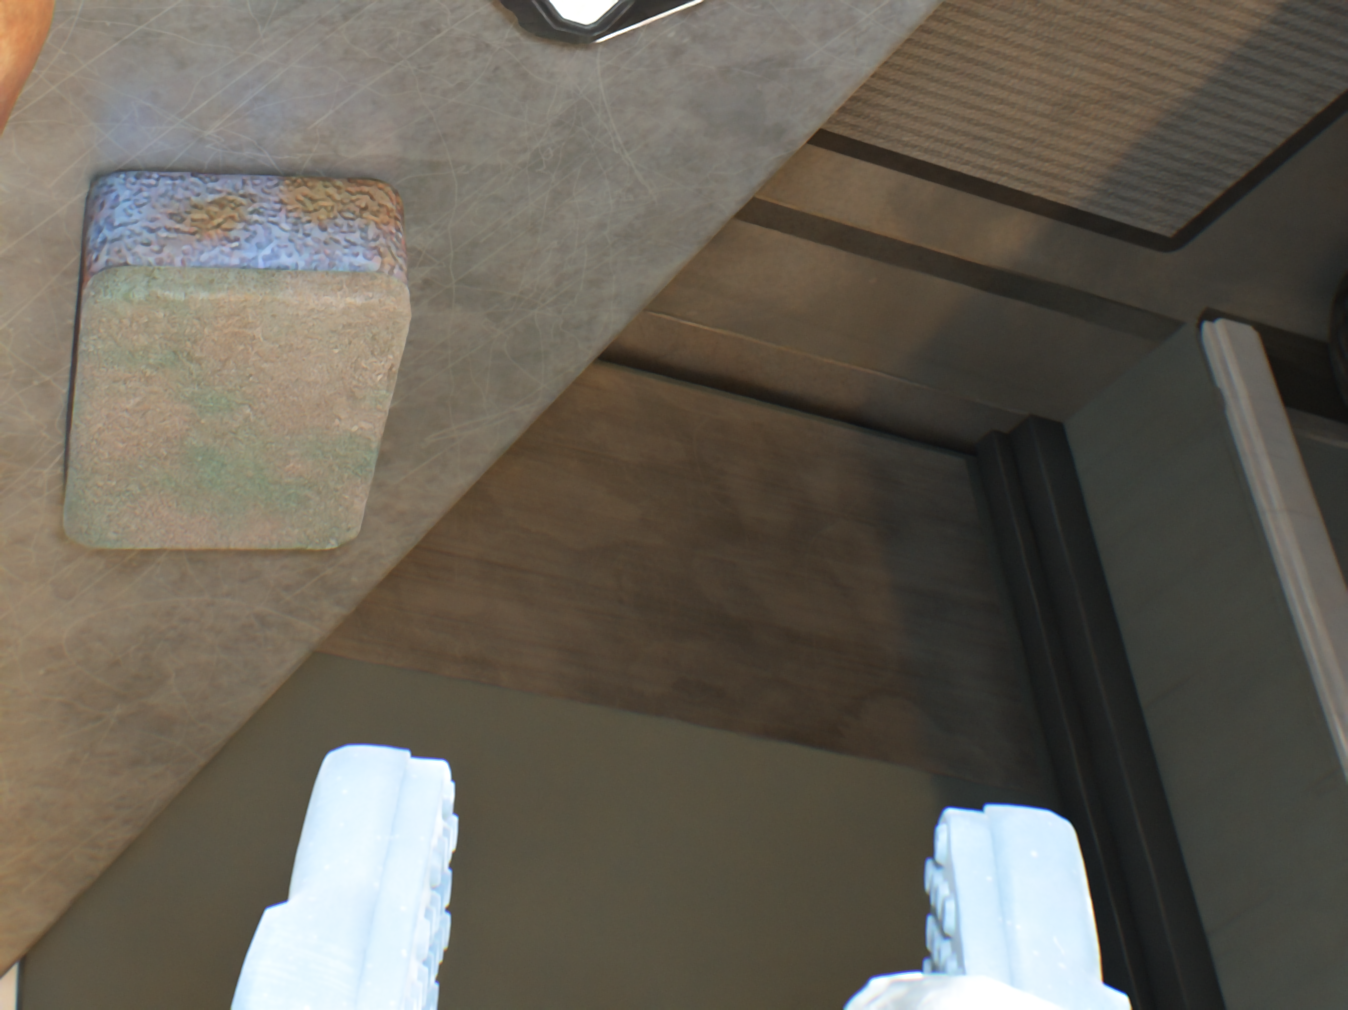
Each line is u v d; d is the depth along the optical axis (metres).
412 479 0.630
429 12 0.505
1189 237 2.103
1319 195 2.079
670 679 1.968
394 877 0.205
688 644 1.998
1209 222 2.090
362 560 0.656
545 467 2.034
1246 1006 1.959
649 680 1.957
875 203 2.037
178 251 0.519
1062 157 2.005
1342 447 2.199
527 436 2.045
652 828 1.877
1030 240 2.092
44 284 0.559
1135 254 2.118
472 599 1.919
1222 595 2.083
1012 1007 0.091
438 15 0.506
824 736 2.012
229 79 0.514
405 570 1.904
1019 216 2.066
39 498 0.621
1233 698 2.046
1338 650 2.003
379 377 0.539
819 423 2.224
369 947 0.198
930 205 2.045
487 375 0.600
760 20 0.515
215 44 0.506
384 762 0.218
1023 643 2.180
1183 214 2.073
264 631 0.677
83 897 1.627
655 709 1.943
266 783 1.740
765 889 1.896
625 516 2.046
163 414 0.542
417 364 0.594
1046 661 2.150
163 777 0.731
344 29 0.506
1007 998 0.092
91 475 0.556
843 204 2.035
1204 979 1.977
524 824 1.824
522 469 2.021
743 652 2.022
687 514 2.081
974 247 2.092
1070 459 2.269
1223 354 2.173
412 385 0.600
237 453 0.555
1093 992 0.196
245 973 0.194
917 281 2.121
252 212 0.528
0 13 0.437
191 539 0.579
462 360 0.594
